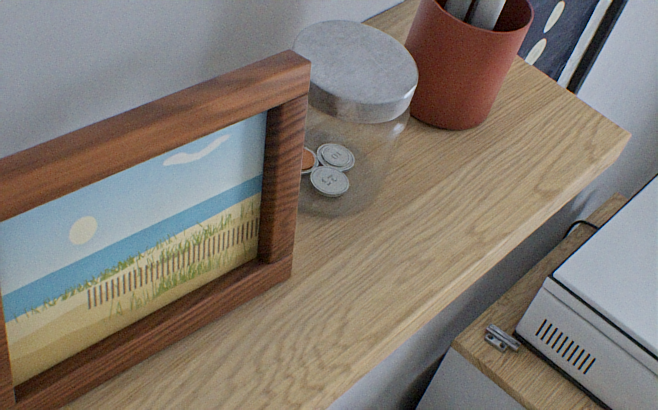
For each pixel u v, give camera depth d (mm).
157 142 425
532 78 753
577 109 740
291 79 470
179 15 568
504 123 706
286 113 480
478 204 641
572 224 2003
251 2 617
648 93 1859
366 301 562
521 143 695
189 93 440
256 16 632
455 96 661
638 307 1600
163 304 501
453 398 1782
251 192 508
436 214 625
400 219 614
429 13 639
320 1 683
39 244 419
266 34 656
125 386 487
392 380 1714
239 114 455
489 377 1685
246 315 534
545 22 1066
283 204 515
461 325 1890
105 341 479
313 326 540
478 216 633
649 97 1894
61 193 400
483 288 1824
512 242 644
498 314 1764
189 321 506
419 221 617
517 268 1968
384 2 760
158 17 554
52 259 429
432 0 634
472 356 1690
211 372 504
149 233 466
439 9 630
